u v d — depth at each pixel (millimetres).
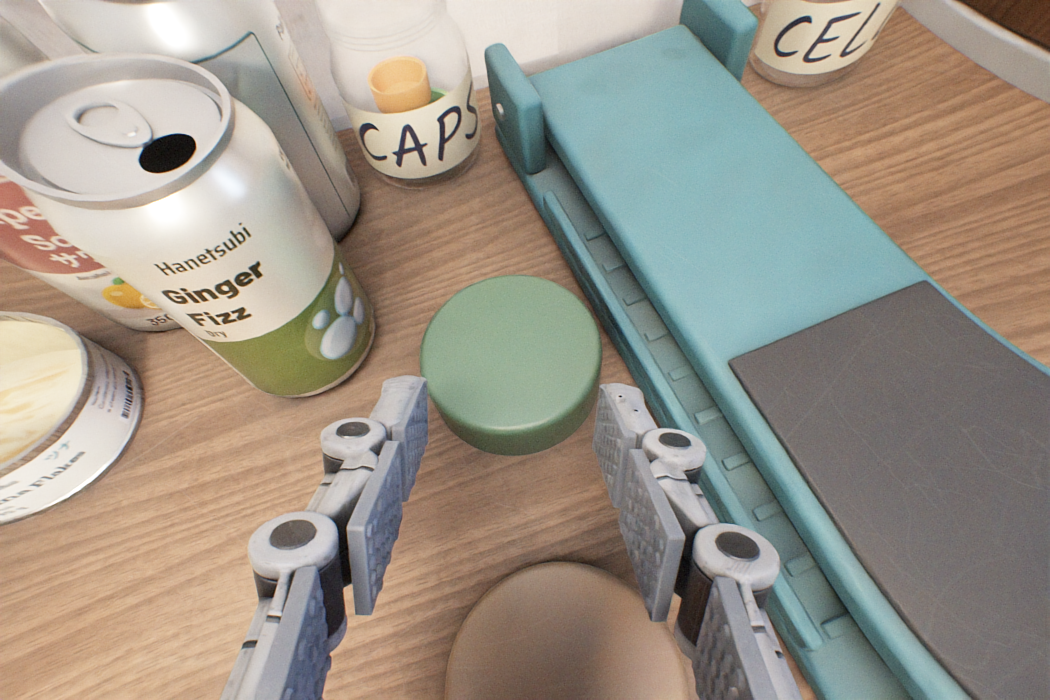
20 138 159
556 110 257
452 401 212
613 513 214
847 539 160
